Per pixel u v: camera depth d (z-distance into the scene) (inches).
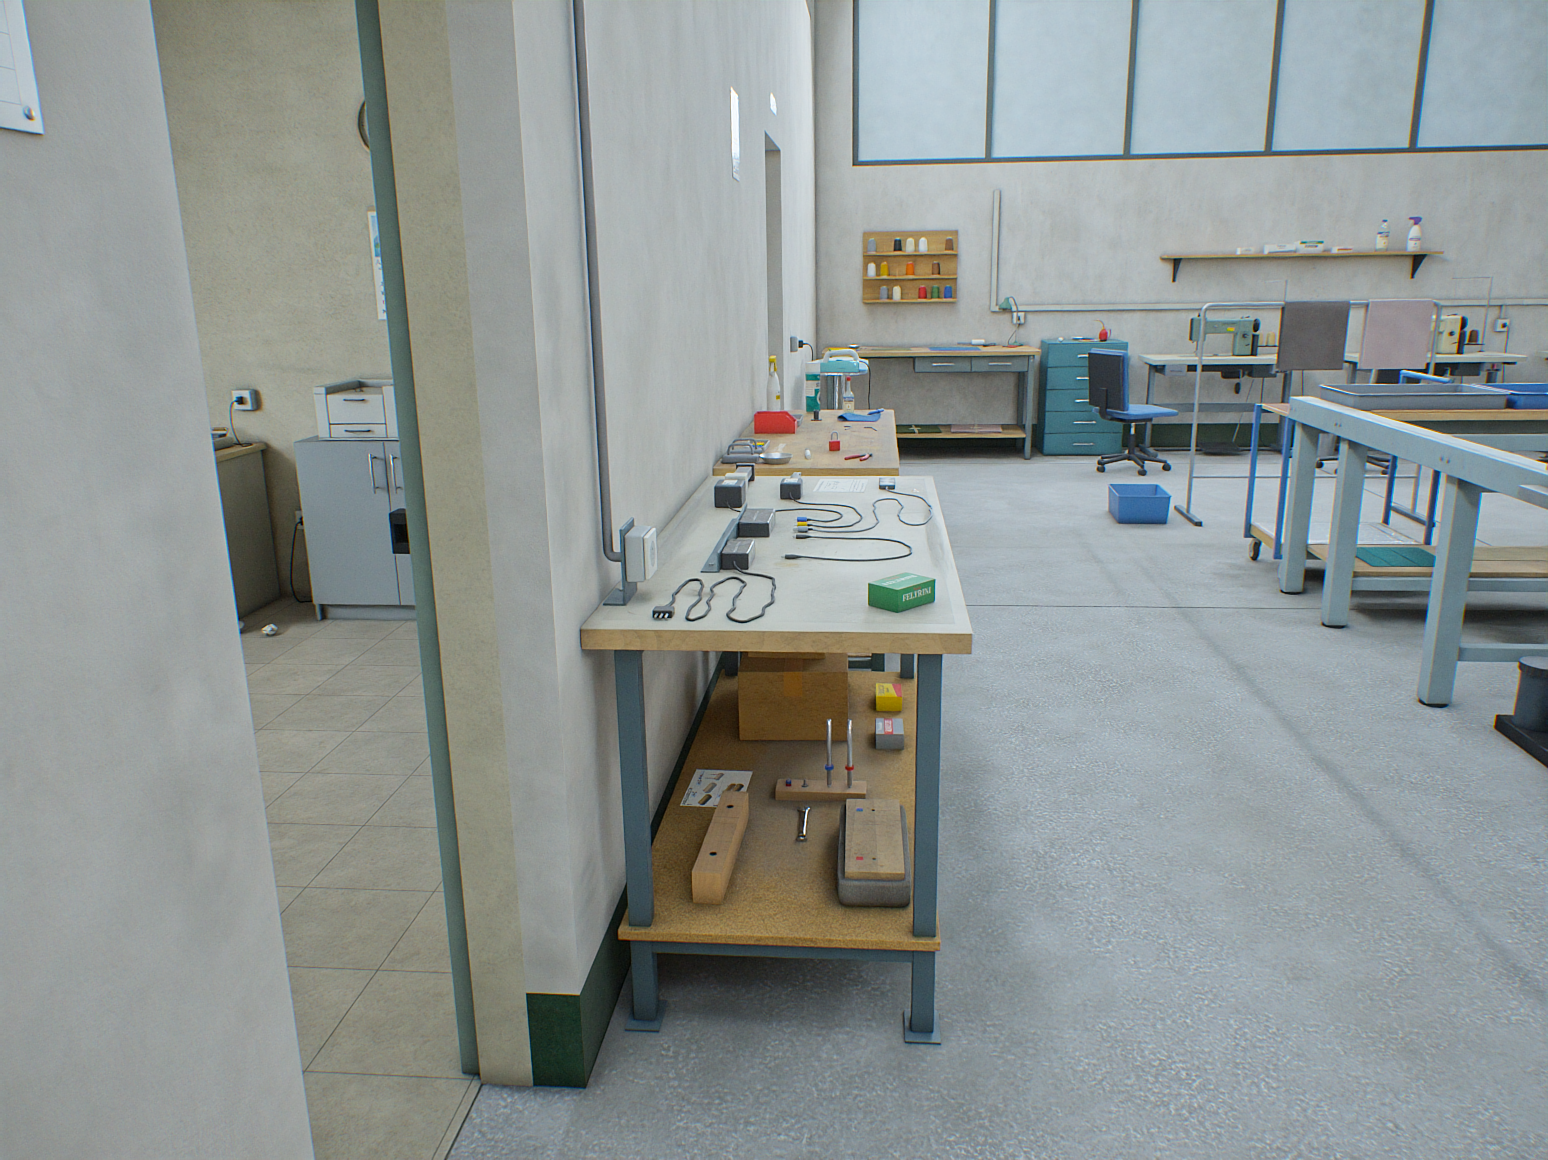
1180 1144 77.52
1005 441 384.48
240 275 201.75
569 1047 82.95
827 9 355.06
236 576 200.36
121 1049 31.99
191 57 192.90
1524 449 178.00
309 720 154.82
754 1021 90.98
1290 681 163.74
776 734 123.56
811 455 153.63
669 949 89.16
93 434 30.65
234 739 37.50
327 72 191.60
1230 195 358.69
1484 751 139.24
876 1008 92.35
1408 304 254.87
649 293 104.52
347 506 193.55
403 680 169.74
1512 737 141.75
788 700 122.48
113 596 31.50
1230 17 349.67
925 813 84.21
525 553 73.51
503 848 79.20
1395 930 102.07
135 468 32.39
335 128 193.84
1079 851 116.79
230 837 37.32
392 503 192.71
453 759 77.77
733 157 162.42
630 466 97.11
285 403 207.07
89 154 30.40
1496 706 153.32
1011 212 365.64
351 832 123.19
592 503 84.28
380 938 103.25
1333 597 186.14
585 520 82.30
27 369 28.25
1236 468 337.96
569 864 79.08
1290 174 355.63
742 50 172.87
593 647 81.10
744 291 177.96
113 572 31.49
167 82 194.31
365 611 200.14
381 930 104.52
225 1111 37.16
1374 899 107.11
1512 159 349.12
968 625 80.08
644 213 102.01
